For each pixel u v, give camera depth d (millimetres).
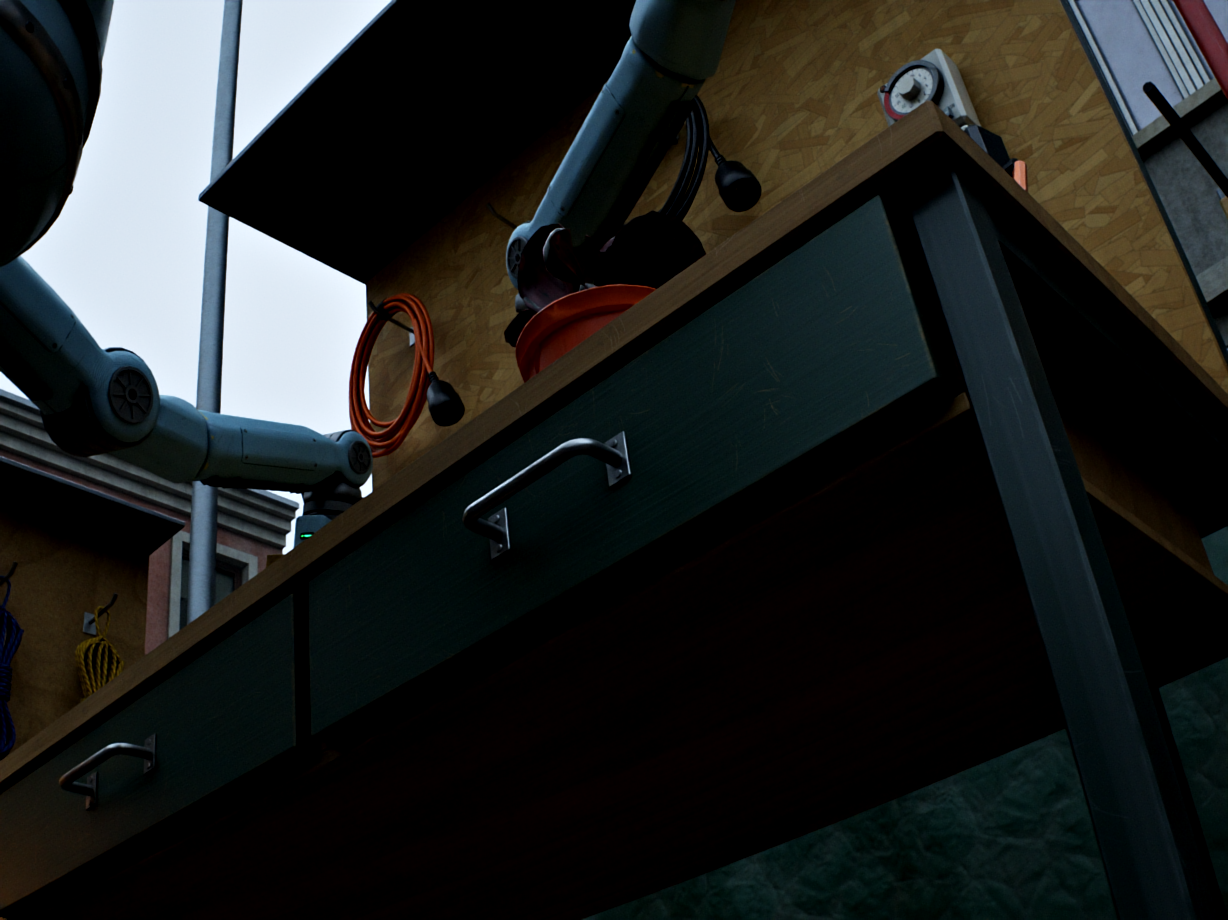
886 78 1605
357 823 1138
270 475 1564
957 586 895
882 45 1627
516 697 954
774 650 941
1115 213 1323
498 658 920
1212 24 1098
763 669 966
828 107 1659
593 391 907
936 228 771
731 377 821
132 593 2574
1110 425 1044
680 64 1162
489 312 2026
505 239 2057
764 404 796
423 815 1138
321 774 1035
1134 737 596
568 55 2059
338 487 1654
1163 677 1096
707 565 825
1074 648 632
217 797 1093
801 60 1721
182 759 1135
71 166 901
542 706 973
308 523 1613
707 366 839
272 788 1061
